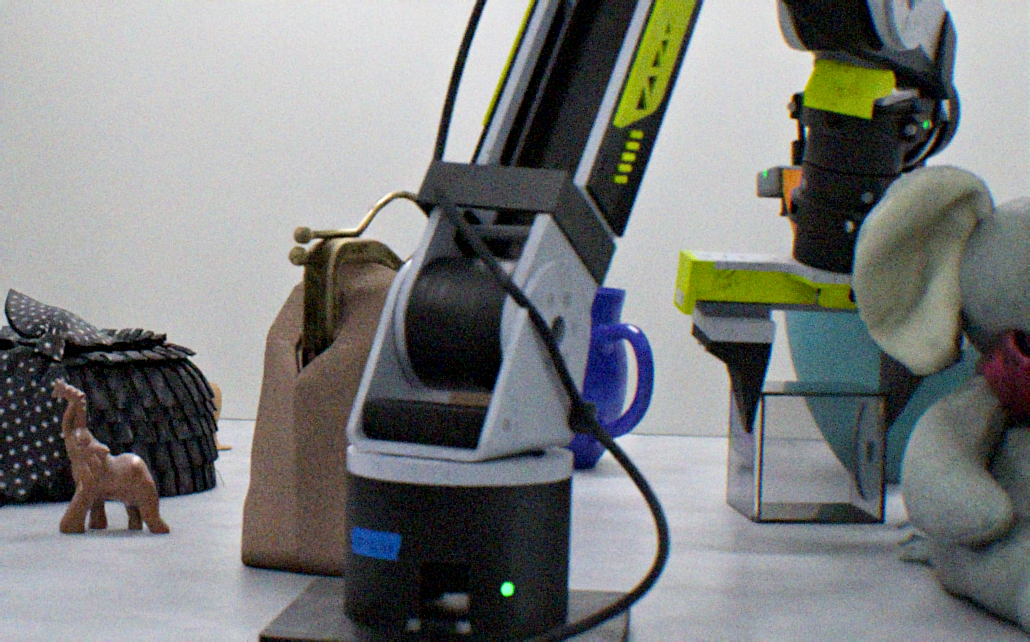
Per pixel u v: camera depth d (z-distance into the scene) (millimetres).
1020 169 1719
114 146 1899
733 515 1367
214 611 1058
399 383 992
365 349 1150
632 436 1784
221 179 1877
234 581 1137
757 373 1315
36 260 1918
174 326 1890
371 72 1845
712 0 1776
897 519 1349
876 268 1121
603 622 876
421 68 1835
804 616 1048
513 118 1047
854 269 1124
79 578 1139
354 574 961
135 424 1417
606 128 1003
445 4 1829
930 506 1030
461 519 929
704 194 1781
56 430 1388
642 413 1537
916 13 1271
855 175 1277
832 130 1272
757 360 1310
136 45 1892
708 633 1010
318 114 1856
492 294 959
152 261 1893
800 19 1281
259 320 1872
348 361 1150
